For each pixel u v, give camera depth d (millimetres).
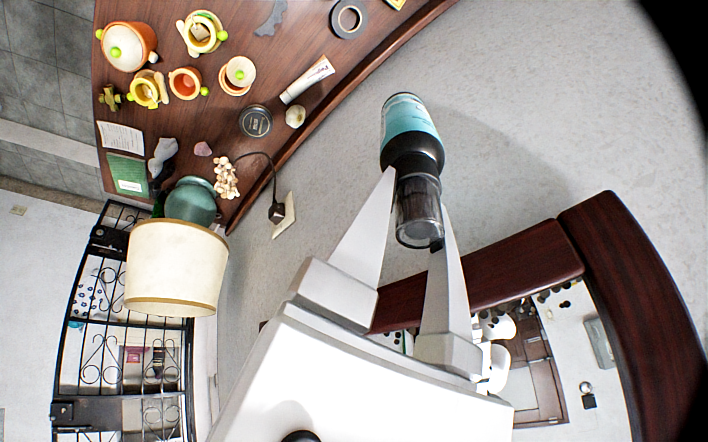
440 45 165
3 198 473
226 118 329
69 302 669
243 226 590
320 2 168
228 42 204
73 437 450
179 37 175
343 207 261
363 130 258
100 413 576
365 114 261
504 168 115
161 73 208
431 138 77
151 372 1039
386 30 205
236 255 586
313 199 320
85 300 775
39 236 653
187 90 245
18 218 552
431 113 174
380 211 60
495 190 121
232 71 216
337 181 281
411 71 201
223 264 414
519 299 89
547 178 88
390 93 227
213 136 360
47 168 624
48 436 356
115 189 405
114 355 811
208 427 994
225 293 608
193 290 311
